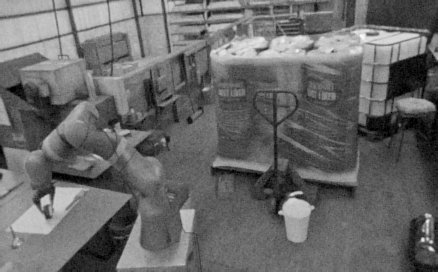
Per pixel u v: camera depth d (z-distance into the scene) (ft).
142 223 5.939
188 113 20.721
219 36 24.002
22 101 8.389
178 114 19.345
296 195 11.300
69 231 5.960
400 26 19.419
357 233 10.030
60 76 8.364
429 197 11.141
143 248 5.999
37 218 6.413
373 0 18.615
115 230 9.428
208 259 9.727
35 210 6.663
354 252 9.391
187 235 6.194
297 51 11.726
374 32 15.309
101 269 9.865
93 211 6.421
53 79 8.277
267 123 11.983
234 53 12.725
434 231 8.544
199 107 20.254
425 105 12.473
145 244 5.956
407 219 10.328
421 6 18.359
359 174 12.773
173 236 6.017
